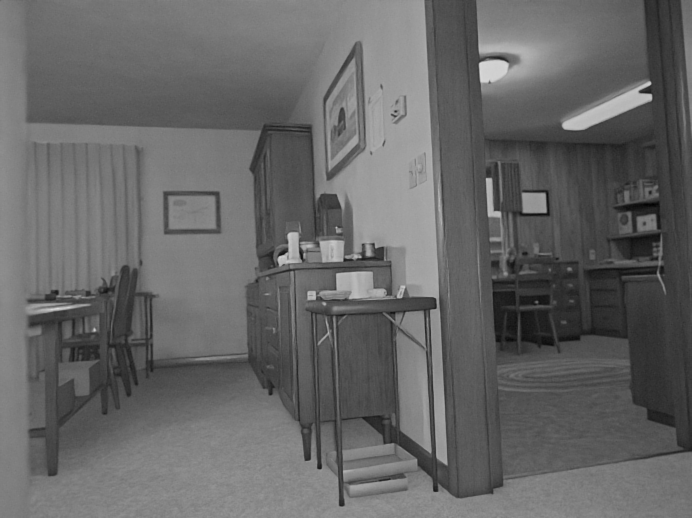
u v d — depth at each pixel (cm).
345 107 308.2
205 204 541.0
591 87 471.7
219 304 540.3
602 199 669.0
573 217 656.2
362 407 230.9
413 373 220.3
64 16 315.0
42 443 270.0
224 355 537.4
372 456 214.2
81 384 291.5
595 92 485.2
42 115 485.9
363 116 280.7
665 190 227.5
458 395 183.6
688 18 227.7
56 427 221.7
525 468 207.5
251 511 178.0
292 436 264.5
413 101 212.6
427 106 199.3
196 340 532.3
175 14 318.1
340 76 313.7
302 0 308.3
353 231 306.1
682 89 222.8
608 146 676.6
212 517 174.4
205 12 317.2
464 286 186.9
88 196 505.8
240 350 542.8
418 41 206.0
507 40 371.3
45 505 190.5
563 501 175.6
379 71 253.0
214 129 550.2
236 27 337.0
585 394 330.3
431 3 191.6
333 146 339.9
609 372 396.7
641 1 325.1
